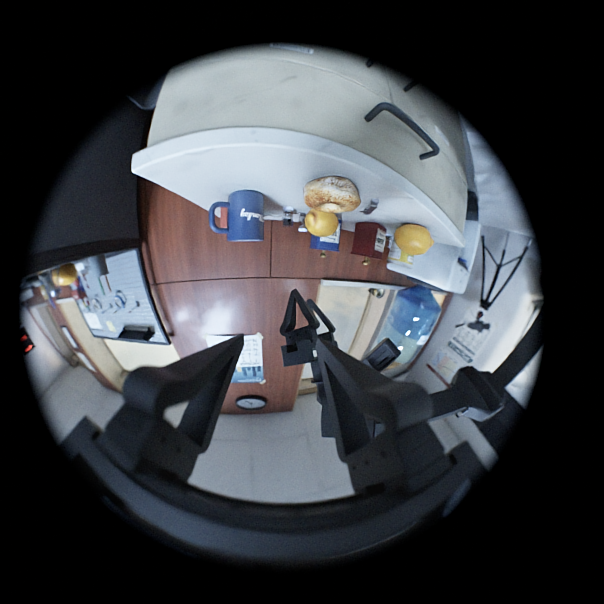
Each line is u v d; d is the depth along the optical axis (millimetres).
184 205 372
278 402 1141
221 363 65
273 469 732
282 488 574
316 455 848
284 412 1291
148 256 425
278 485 598
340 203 137
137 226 320
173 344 663
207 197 185
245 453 846
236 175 124
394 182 92
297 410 1316
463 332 788
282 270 571
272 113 56
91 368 652
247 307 629
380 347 126
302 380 1461
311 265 577
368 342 1060
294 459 823
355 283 627
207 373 52
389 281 680
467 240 231
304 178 134
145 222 353
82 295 307
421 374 1335
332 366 68
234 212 190
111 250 225
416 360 1455
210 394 60
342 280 623
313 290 638
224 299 592
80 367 807
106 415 581
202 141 58
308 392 1503
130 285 413
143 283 423
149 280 475
